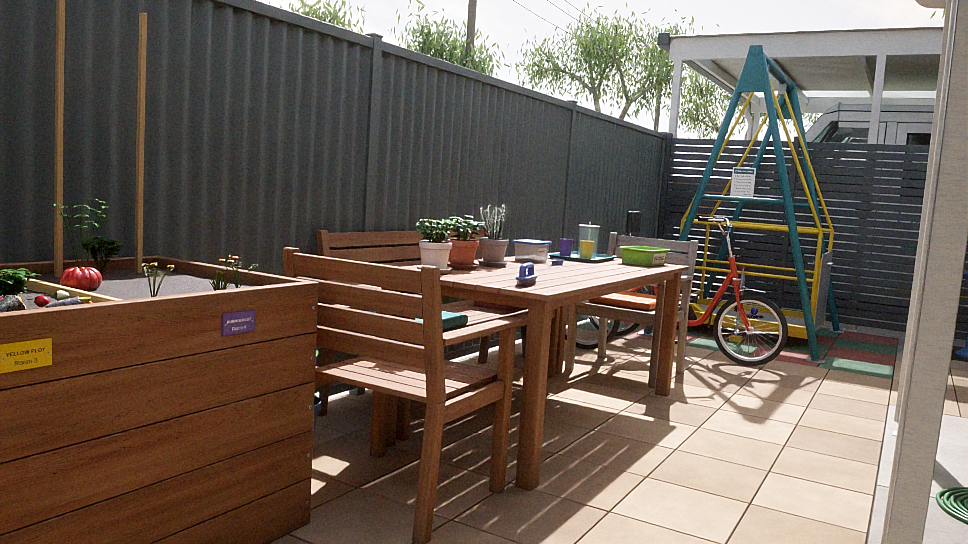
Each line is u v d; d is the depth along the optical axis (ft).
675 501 8.728
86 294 5.984
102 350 5.350
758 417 12.466
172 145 8.799
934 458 5.604
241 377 6.536
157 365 5.771
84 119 7.749
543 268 11.257
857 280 21.955
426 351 7.121
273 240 10.289
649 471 9.663
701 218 15.770
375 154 11.874
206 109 9.071
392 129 12.382
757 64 17.548
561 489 8.880
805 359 17.597
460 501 8.358
